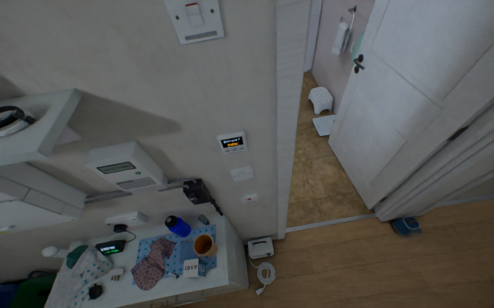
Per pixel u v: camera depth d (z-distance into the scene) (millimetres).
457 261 1551
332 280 1561
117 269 970
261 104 530
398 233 1694
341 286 1534
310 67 3011
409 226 1581
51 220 676
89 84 424
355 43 1893
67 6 322
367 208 1835
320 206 1894
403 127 1226
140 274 978
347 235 1726
